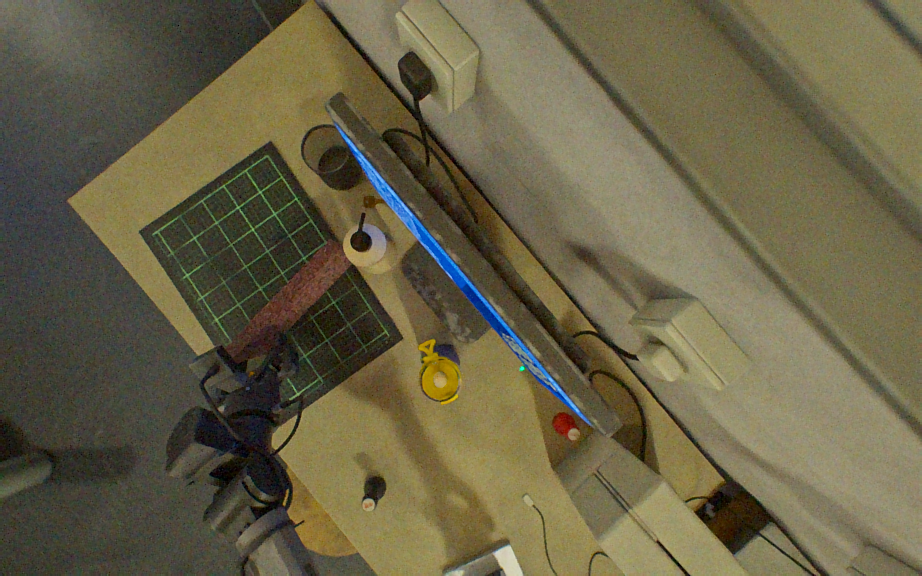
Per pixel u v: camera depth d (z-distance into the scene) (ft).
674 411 2.353
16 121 4.913
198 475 1.434
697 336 1.252
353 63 2.432
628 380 2.364
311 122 2.418
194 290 2.370
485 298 1.229
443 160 2.410
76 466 4.768
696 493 2.341
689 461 2.348
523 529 2.333
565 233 1.813
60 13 4.961
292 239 2.381
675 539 1.625
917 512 1.140
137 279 2.384
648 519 1.628
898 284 0.578
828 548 1.888
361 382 2.363
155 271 2.385
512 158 1.712
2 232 4.866
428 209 1.209
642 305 1.657
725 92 0.588
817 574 2.118
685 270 1.205
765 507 2.219
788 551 2.194
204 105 2.422
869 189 0.583
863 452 1.132
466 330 2.328
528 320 1.198
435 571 2.324
